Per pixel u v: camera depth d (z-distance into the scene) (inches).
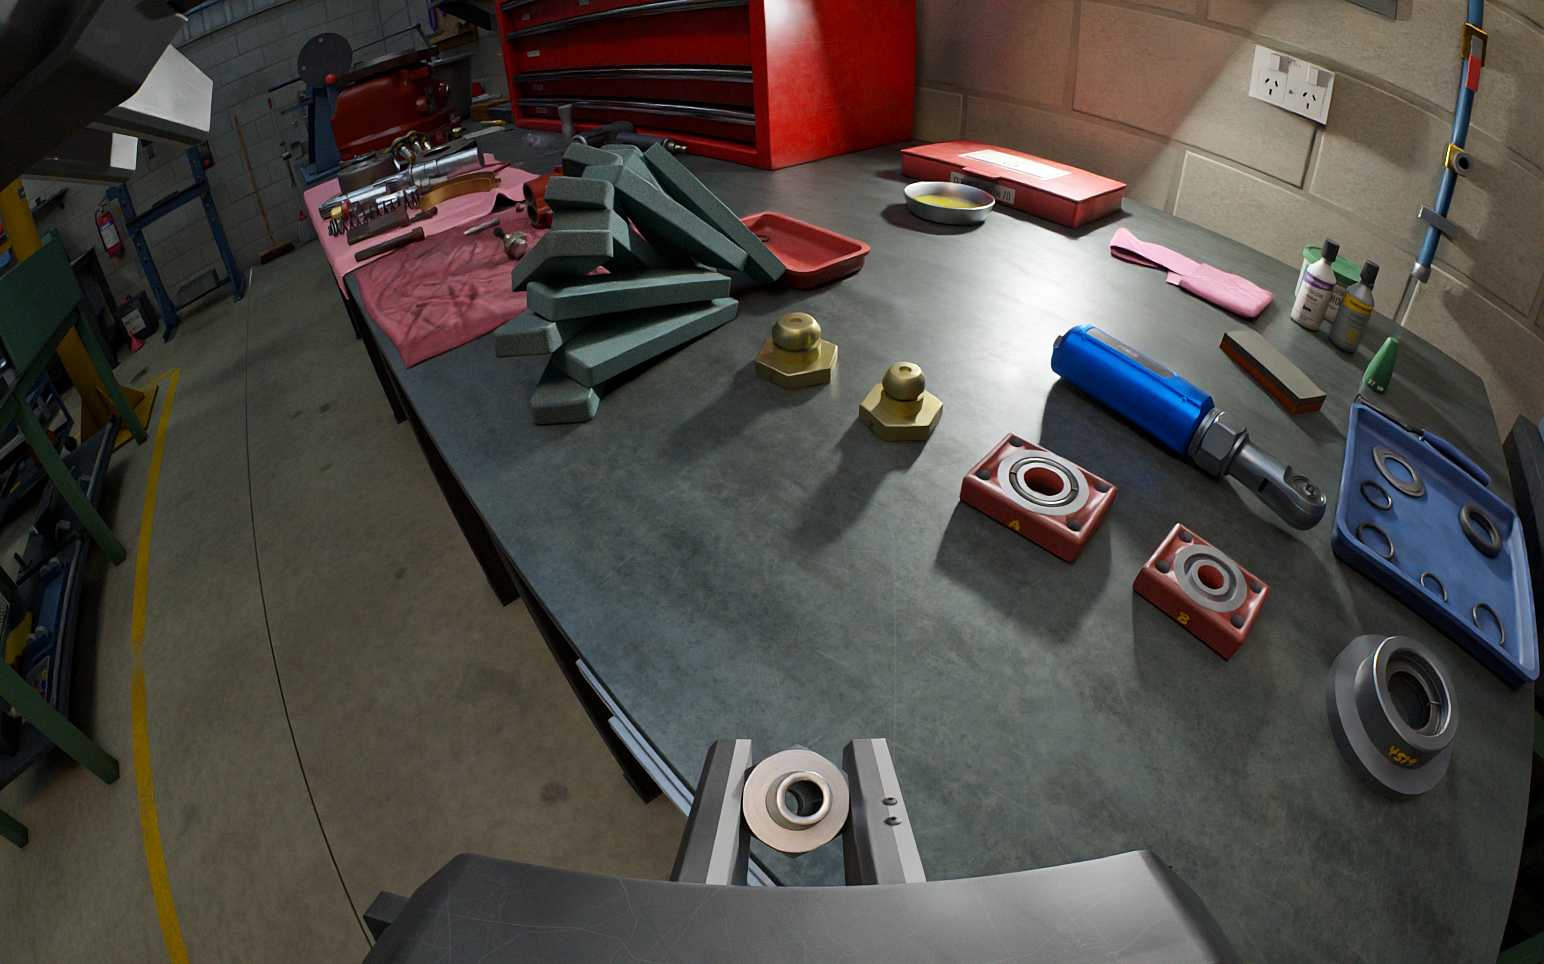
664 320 17.83
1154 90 27.44
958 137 39.70
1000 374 16.97
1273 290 22.36
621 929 2.24
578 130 47.48
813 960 2.08
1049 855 7.65
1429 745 6.28
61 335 54.48
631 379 17.47
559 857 37.82
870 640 10.86
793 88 31.26
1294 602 10.39
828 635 10.99
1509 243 14.03
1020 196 27.46
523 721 46.18
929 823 8.29
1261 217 26.40
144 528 63.94
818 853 8.07
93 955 20.24
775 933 2.25
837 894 2.48
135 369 109.91
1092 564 11.77
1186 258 23.24
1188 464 13.85
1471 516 11.04
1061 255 23.74
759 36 28.44
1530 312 14.22
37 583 44.99
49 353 49.66
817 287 21.38
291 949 28.87
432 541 61.47
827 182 31.47
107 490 71.59
